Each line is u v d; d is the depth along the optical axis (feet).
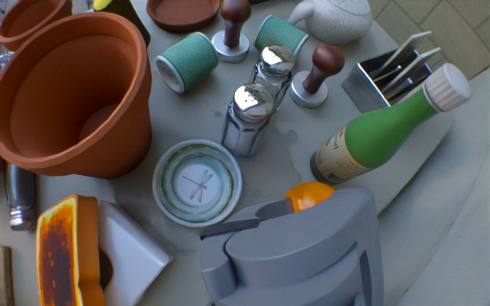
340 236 0.262
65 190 0.743
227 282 0.245
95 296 0.459
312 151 0.981
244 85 0.661
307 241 0.251
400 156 1.064
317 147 0.992
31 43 0.474
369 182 0.979
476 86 1.941
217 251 0.285
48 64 0.560
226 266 0.249
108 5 0.694
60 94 0.657
